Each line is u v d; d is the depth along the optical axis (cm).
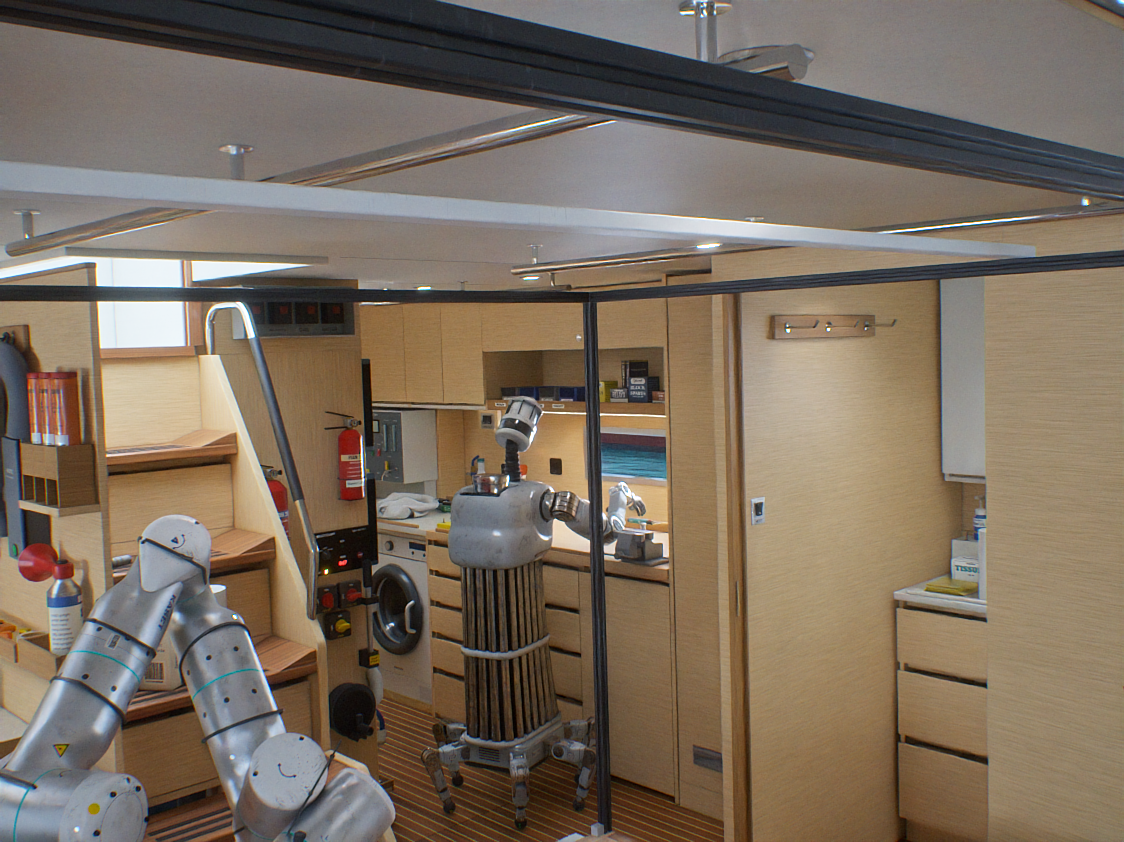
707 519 404.0
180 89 105.0
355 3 28.9
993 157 52.6
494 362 551.6
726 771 324.0
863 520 367.9
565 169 160.4
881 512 375.7
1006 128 138.5
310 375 382.3
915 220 248.3
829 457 353.0
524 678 416.3
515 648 411.9
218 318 358.5
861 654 368.9
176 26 25.8
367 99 111.6
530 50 33.4
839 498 357.5
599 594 212.9
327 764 145.1
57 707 144.3
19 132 122.5
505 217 86.8
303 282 379.6
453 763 419.1
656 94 36.7
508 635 412.6
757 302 324.9
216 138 129.4
